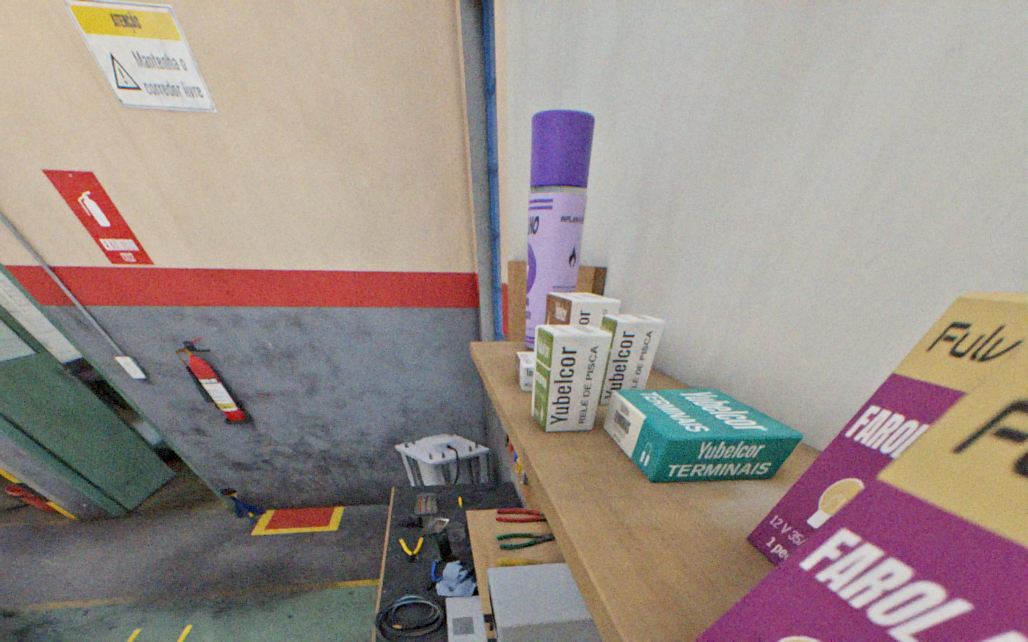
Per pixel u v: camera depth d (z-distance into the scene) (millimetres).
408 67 1339
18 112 1321
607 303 323
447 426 2604
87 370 3090
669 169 347
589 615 378
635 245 422
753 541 159
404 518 1395
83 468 2678
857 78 194
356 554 2633
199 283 1782
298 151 1473
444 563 1263
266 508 3051
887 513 51
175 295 1809
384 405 2417
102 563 2513
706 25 281
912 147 178
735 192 280
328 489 2959
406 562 1264
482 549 718
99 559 2545
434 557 1288
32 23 1185
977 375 84
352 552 2650
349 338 2060
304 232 1674
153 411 2271
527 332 471
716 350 325
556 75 555
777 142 242
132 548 2644
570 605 389
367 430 2556
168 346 1989
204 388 2137
